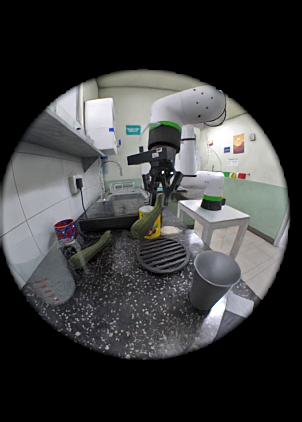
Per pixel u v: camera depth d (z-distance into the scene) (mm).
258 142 1326
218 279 176
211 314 147
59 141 305
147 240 363
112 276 249
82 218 437
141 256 294
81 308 167
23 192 233
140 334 131
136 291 211
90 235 433
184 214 1947
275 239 1273
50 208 367
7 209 177
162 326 142
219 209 675
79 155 612
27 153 233
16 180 204
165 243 343
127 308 176
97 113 706
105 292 207
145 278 243
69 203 530
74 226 371
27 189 249
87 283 226
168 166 291
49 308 152
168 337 124
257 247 1356
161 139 262
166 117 250
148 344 116
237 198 2079
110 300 190
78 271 258
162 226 482
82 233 449
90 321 146
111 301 188
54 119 167
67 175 513
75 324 136
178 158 1577
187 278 232
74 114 608
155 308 174
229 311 141
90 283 226
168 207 1846
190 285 214
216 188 633
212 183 636
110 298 195
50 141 280
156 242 351
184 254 289
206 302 144
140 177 1600
